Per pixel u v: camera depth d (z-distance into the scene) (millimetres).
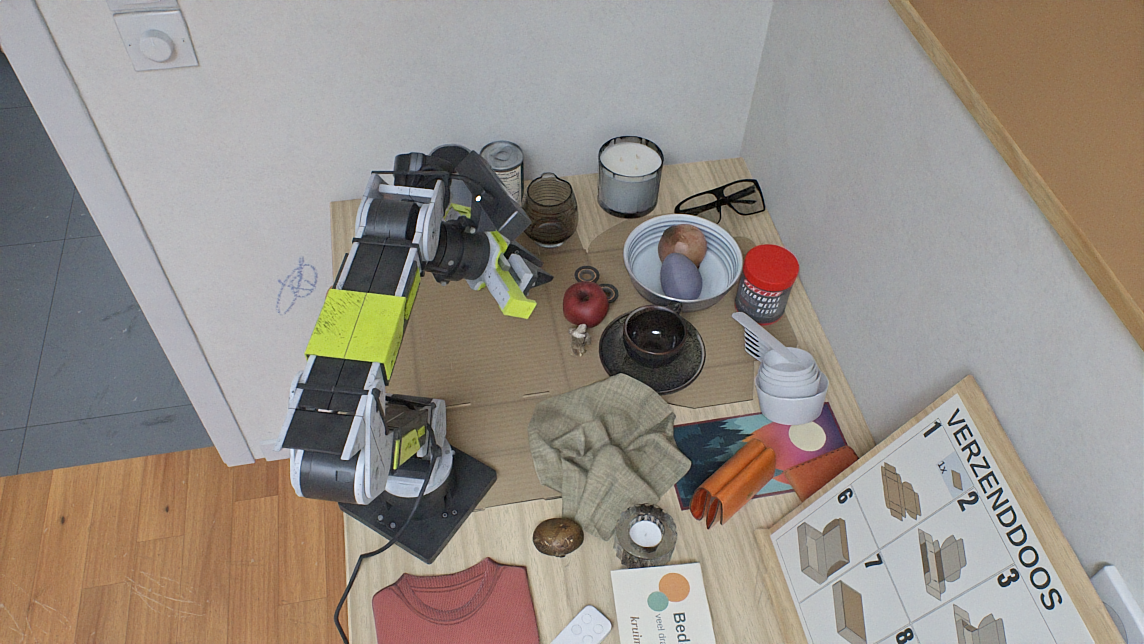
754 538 1115
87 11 1160
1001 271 896
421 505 1066
